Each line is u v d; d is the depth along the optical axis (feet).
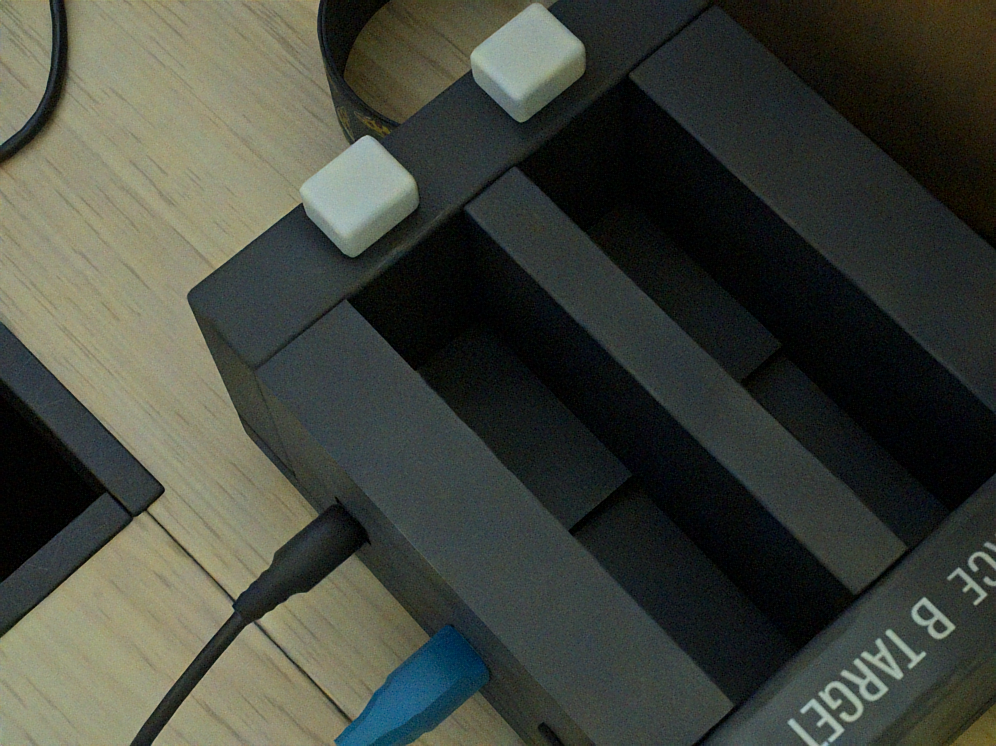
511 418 1.423
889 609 1.189
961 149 1.412
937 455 1.345
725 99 1.329
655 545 1.397
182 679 1.327
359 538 1.337
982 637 1.179
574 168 1.389
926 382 1.283
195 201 1.580
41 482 1.965
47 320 1.547
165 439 1.503
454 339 1.450
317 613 1.444
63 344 1.538
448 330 1.432
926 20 1.337
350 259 1.300
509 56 1.309
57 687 1.434
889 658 1.177
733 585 1.383
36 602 1.456
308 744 1.407
